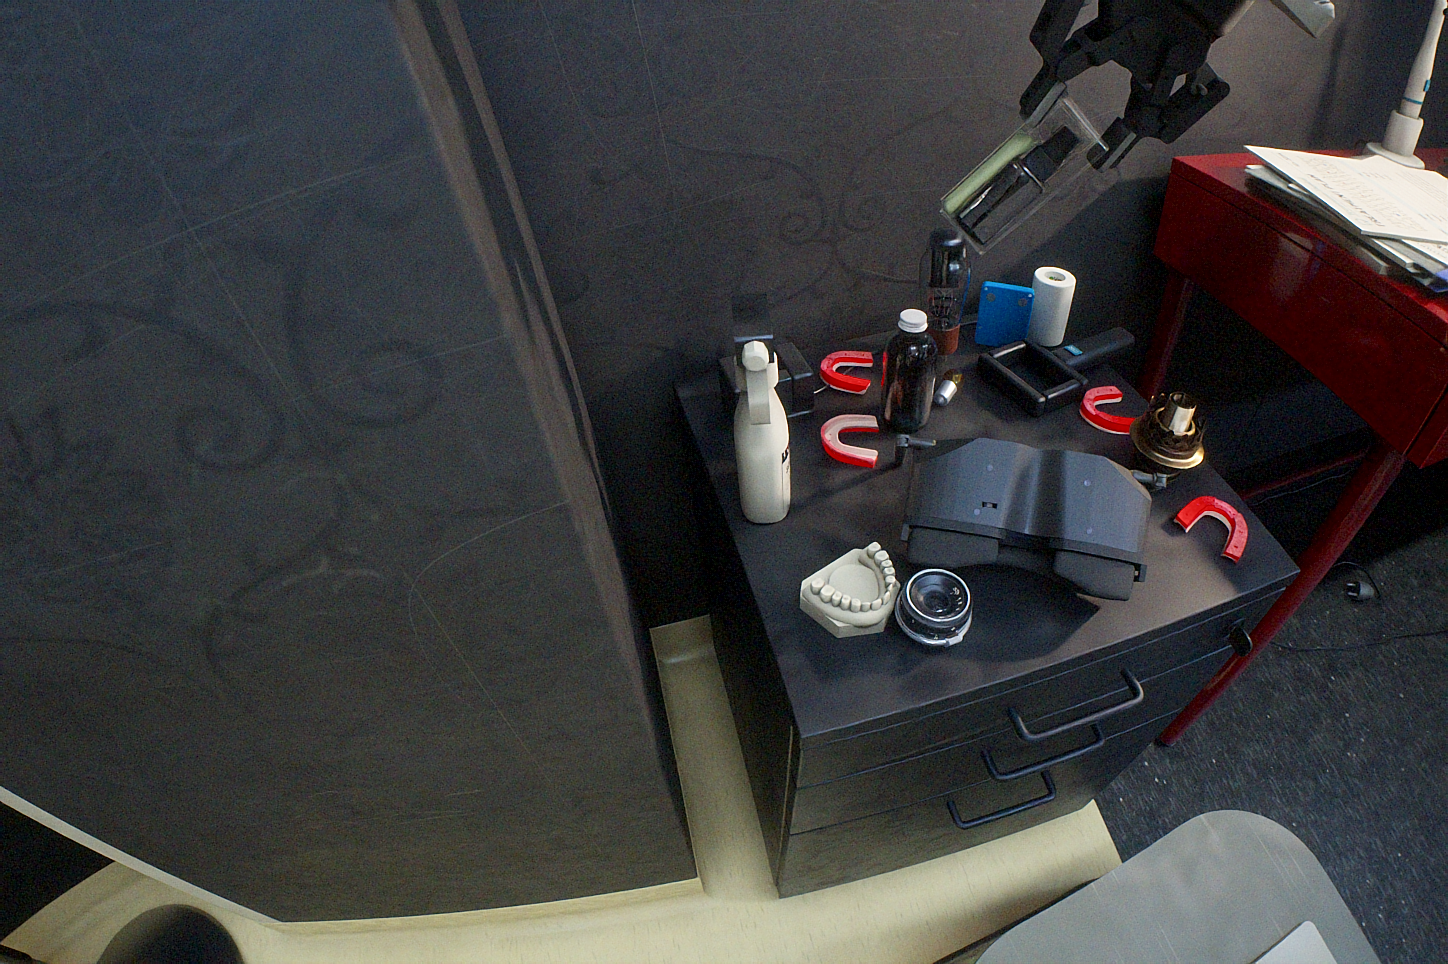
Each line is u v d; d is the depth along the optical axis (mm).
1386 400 311
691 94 504
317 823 570
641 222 594
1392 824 495
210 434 257
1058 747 507
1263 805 620
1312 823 567
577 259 619
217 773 488
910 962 705
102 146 169
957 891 742
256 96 167
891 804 545
